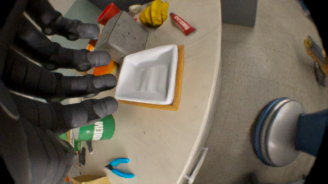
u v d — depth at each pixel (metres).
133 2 0.367
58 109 0.054
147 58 0.173
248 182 0.486
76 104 0.071
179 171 0.136
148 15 0.229
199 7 0.184
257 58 0.728
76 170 0.328
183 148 0.144
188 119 0.152
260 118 0.565
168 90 0.124
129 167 0.187
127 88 0.191
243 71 0.808
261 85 0.679
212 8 0.165
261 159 0.443
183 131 0.151
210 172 0.750
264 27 0.663
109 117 0.230
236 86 0.828
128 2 0.369
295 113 0.269
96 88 0.099
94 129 0.184
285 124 0.320
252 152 0.590
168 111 0.172
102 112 0.088
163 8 0.223
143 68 0.194
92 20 0.416
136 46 0.218
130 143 0.200
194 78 0.161
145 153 0.176
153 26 0.239
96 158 0.264
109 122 0.222
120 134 0.221
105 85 0.104
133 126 0.205
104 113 0.090
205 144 0.866
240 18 0.761
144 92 0.179
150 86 0.173
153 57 0.166
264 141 0.436
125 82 0.190
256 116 0.661
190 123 0.148
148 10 0.231
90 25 0.076
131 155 0.192
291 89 0.441
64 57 0.067
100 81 0.100
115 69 0.276
